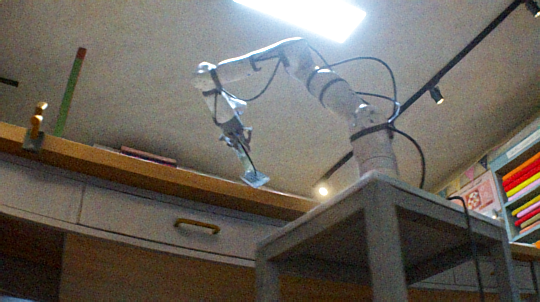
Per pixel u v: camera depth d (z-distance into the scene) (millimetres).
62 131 1491
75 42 2773
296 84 3192
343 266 1006
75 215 939
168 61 2973
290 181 4335
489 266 1518
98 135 3670
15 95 3185
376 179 688
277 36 2809
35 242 1393
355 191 723
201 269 1103
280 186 4415
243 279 1171
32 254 1502
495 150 3479
